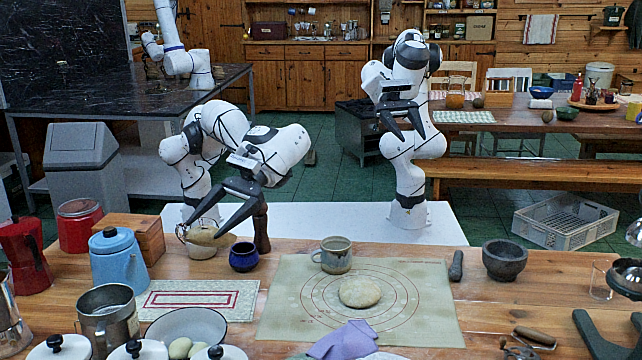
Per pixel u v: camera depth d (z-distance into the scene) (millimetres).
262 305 1377
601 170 3424
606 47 6221
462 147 5253
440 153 1977
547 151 5105
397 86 1413
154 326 1191
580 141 4056
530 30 6164
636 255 3292
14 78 3749
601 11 6079
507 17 6223
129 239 1383
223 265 1563
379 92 1477
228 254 1622
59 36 4225
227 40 6701
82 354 978
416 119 1388
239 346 1230
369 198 4145
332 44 6094
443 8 6059
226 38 6693
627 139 4009
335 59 6136
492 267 1440
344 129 4880
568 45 6262
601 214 3827
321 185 4401
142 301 1393
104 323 1120
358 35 6496
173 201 4148
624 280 1120
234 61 6796
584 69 6346
